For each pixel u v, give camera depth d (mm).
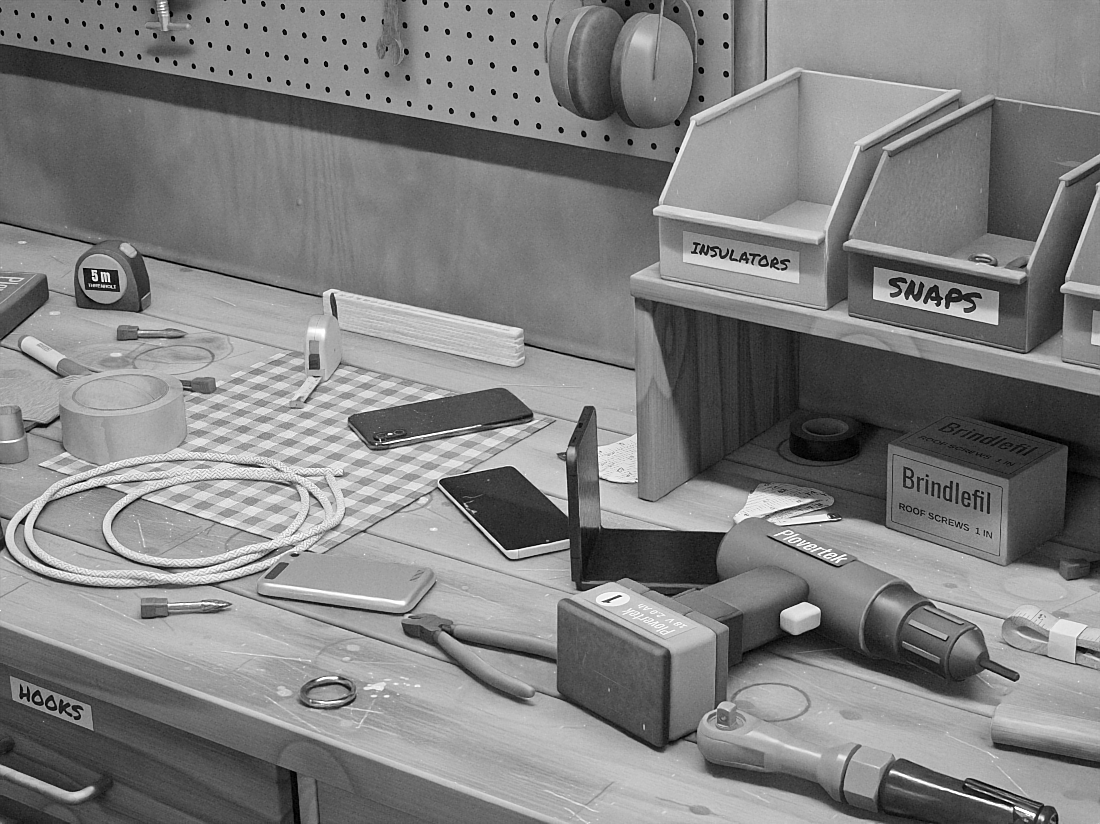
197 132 2636
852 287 1938
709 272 2011
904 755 1734
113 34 2628
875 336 1930
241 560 2032
